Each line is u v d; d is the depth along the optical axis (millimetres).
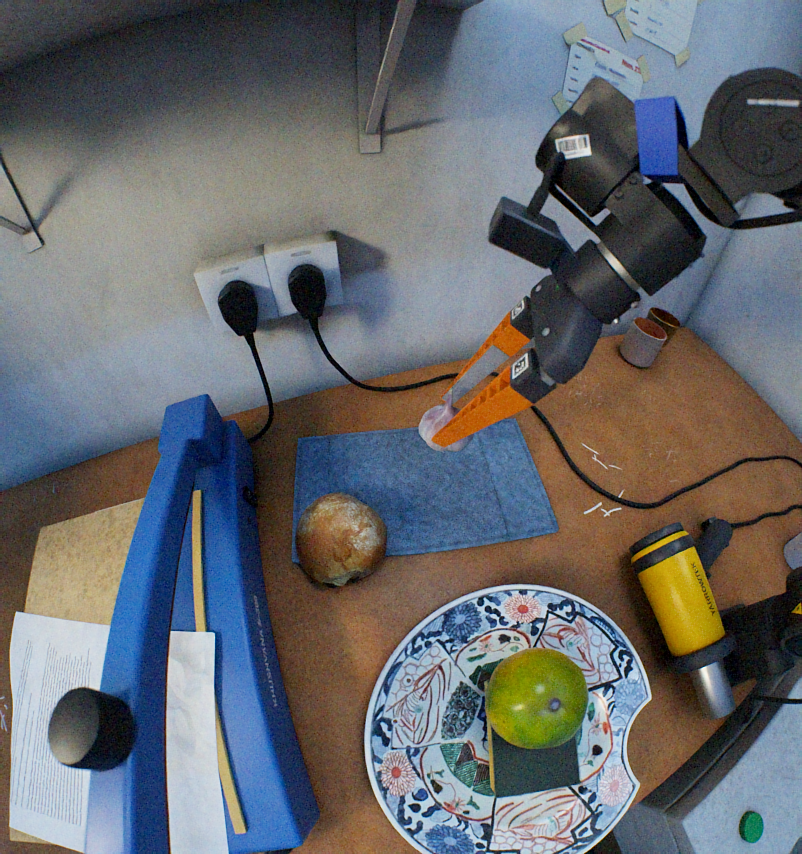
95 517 279
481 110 274
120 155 187
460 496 403
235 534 290
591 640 258
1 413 292
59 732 69
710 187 103
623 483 420
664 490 412
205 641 221
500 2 172
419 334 519
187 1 103
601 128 119
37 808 93
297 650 290
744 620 243
